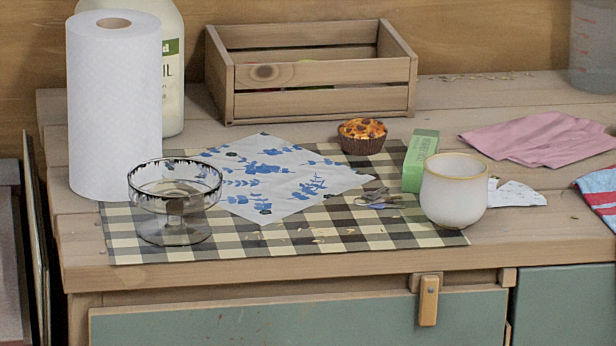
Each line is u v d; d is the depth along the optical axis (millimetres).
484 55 2677
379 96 2460
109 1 2305
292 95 2428
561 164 2330
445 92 2592
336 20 2603
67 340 2235
